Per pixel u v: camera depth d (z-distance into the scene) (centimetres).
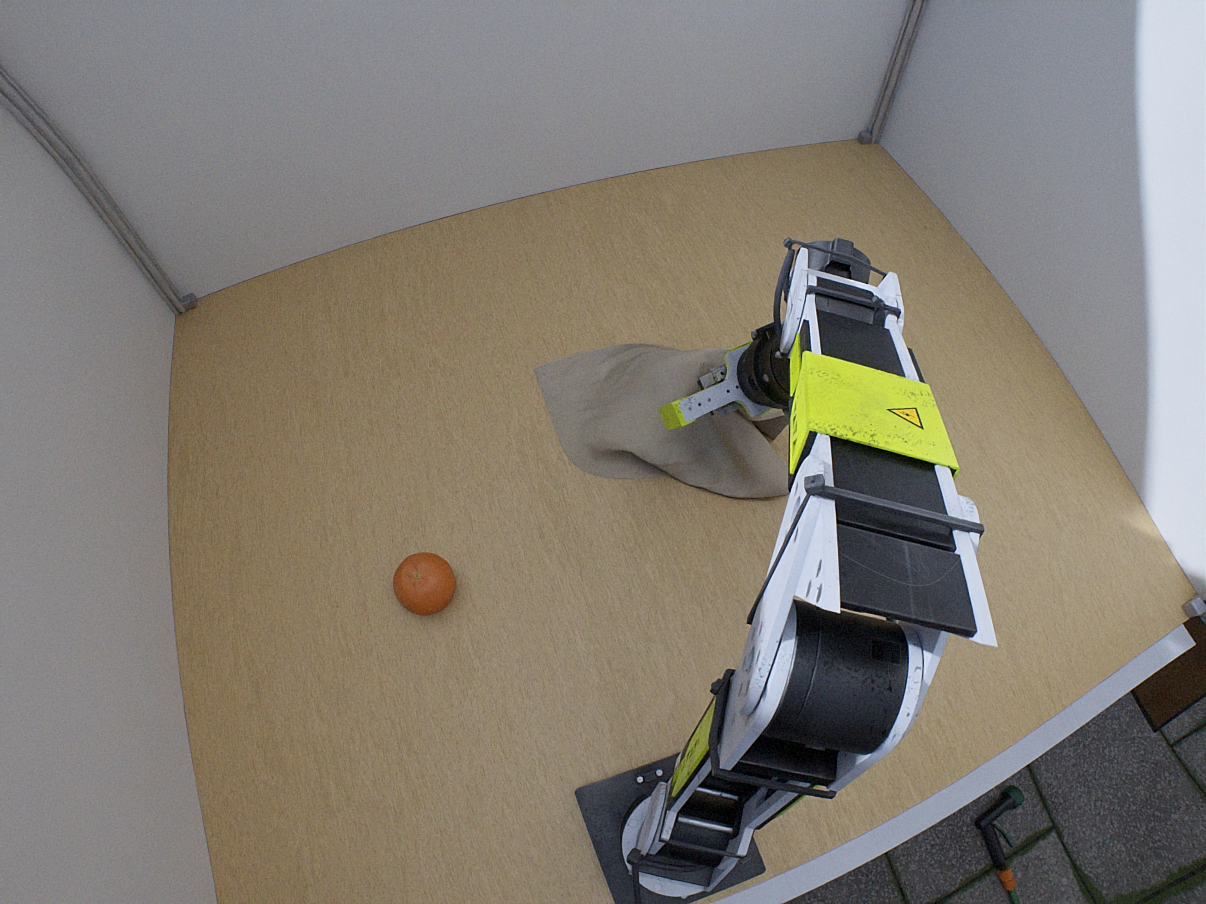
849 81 89.1
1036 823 120.6
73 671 41.9
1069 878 114.1
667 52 76.8
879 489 22.8
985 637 17.0
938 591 18.6
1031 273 78.3
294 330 80.3
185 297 81.7
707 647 61.6
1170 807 120.3
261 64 59.0
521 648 61.5
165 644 57.9
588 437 70.8
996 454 71.8
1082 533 66.5
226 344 79.5
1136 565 64.2
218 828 51.2
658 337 79.3
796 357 33.4
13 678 35.9
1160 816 119.5
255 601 63.0
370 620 62.5
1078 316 72.1
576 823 53.6
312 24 57.5
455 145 79.7
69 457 49.8
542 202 91.3
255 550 65.8
